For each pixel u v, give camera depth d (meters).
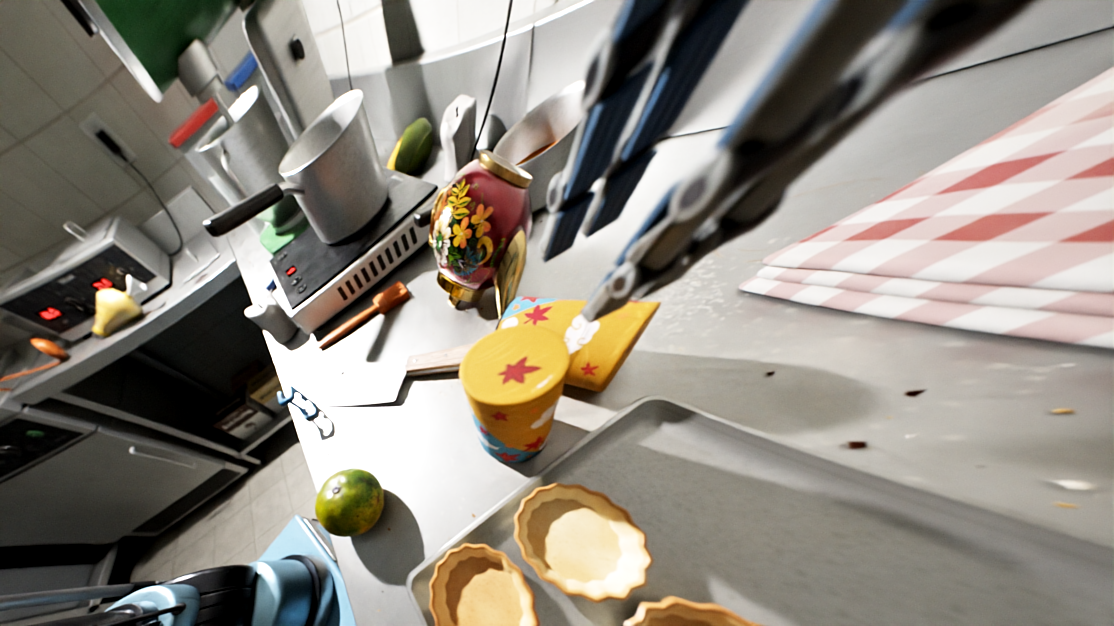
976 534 0.166
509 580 0.211
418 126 0.634
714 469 0.204
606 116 0.126
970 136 0.256
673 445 0.218
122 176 1.240
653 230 0.117
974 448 0.182
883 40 0.094
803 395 0.210
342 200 0.462
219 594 0.402
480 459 0.275
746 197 0.117
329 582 0.568
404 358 0.398
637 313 0.201
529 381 0.163
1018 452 0.179
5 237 1.254
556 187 0.152
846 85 0.097
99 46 1.109
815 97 0.088
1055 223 0.196
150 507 1.560
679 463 0.211
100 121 1.161
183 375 1.710
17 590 1.420
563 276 0.346
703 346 0.246
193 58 0.599
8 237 1.255
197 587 0.394
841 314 0.226
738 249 0.276
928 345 0.206
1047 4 0.262
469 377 0.183
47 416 1.098
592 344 0.213
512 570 0.202
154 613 0.324
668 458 0.215
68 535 1.474
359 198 0.468
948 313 0.205
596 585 0.186
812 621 0.167
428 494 0.280
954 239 0.205
